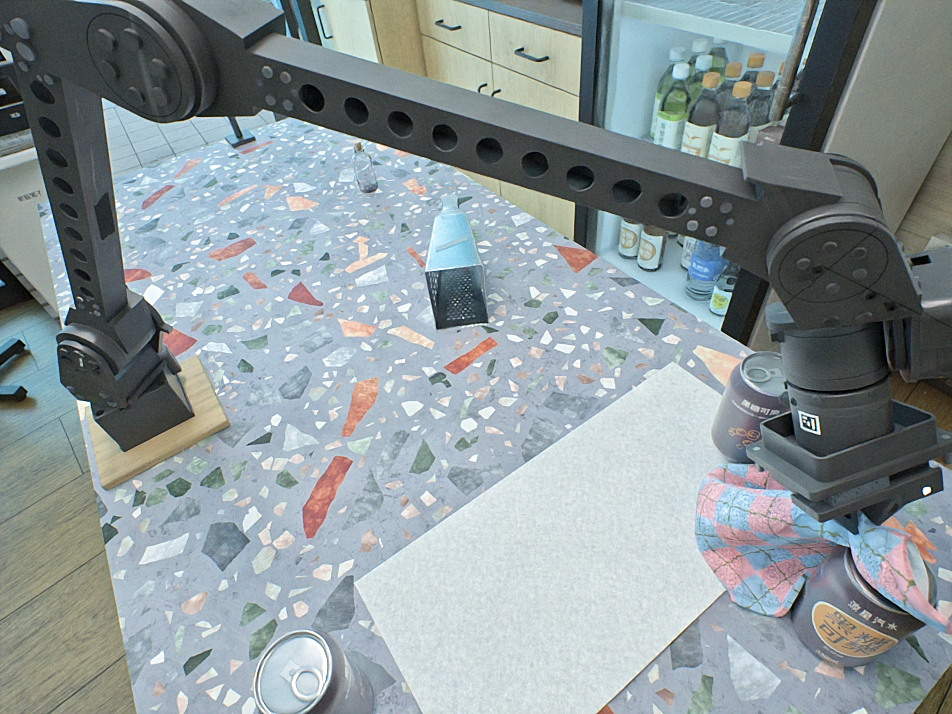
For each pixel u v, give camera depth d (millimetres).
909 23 888
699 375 681
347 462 644
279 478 639
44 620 1374
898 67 951
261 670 388
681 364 696
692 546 530
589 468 601
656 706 445
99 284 506
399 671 483
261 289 906
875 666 450
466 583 527
